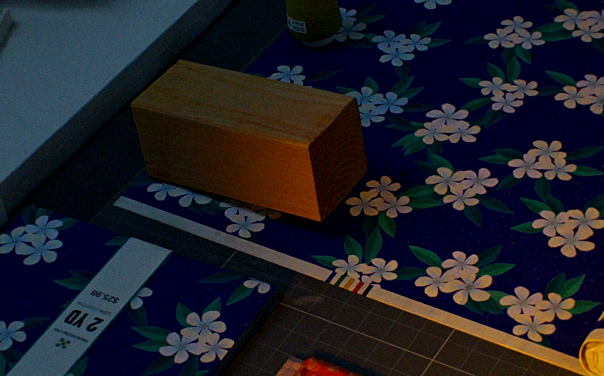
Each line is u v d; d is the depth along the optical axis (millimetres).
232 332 1370
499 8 1738
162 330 1379
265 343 1380
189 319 1386
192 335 1371
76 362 1357
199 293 1410
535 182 1510
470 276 1420
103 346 1370
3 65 1688
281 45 1721
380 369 1345
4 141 1586
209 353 1353
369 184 1530
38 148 1574
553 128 1570
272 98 1482
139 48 1690
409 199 1508
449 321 1379
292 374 1343
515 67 1653
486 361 1341
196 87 1519
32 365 1359
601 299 1383
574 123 1573
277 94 1486
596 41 1675
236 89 1505
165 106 1500
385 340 1370
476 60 1668
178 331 1376
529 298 1392
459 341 1362
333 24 1690
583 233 1450
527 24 1710
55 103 1627
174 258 1449
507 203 1491
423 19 1734
